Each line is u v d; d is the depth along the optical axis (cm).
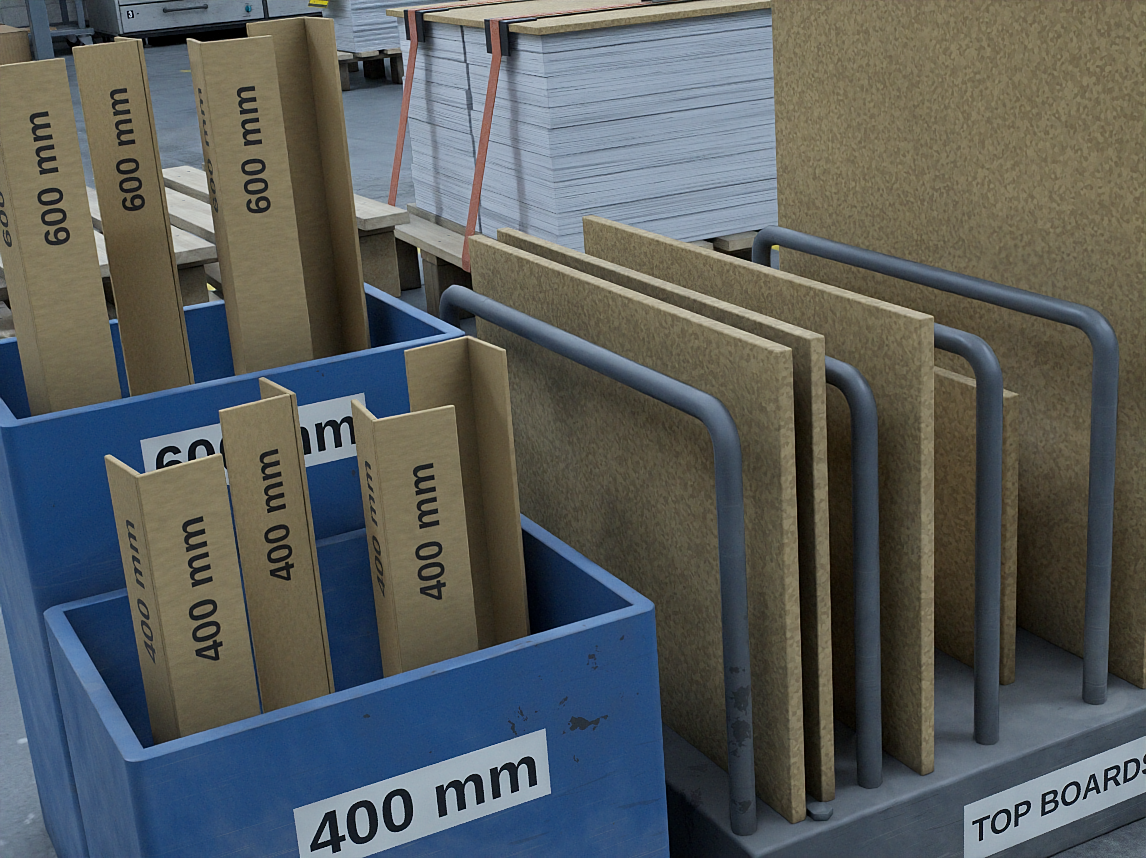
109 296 258.4
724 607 107.7
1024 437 133.9
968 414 126.8
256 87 112.9
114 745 90.5
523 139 265.6
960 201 134.8
